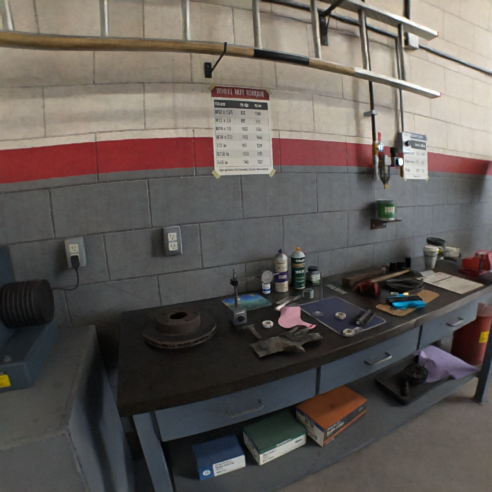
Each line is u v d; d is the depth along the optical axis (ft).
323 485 3.727
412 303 3.437
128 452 3.998
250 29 3.885
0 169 3.009
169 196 3.901
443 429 4.424
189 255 4.137
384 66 4.924
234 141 4.105
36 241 3.318
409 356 5.792
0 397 2.137
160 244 3.959
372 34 4.714
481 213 6.979
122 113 3.477
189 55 3.648
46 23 2.915
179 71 3.644
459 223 6.561
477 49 5.996
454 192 6.292
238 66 3.930
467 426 4.399
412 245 5.896
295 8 4.078
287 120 4.358
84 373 2.694
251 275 4.549
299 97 4.369
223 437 3.788
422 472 3.709
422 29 4.489
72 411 2.056
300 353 2.697
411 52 5.149
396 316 3.267
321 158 4.689
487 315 5.735
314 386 2.789
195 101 3.804
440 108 5.708
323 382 2.827
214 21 3.672
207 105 3.876
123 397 2.087
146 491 3.707
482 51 6.085
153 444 2.271
